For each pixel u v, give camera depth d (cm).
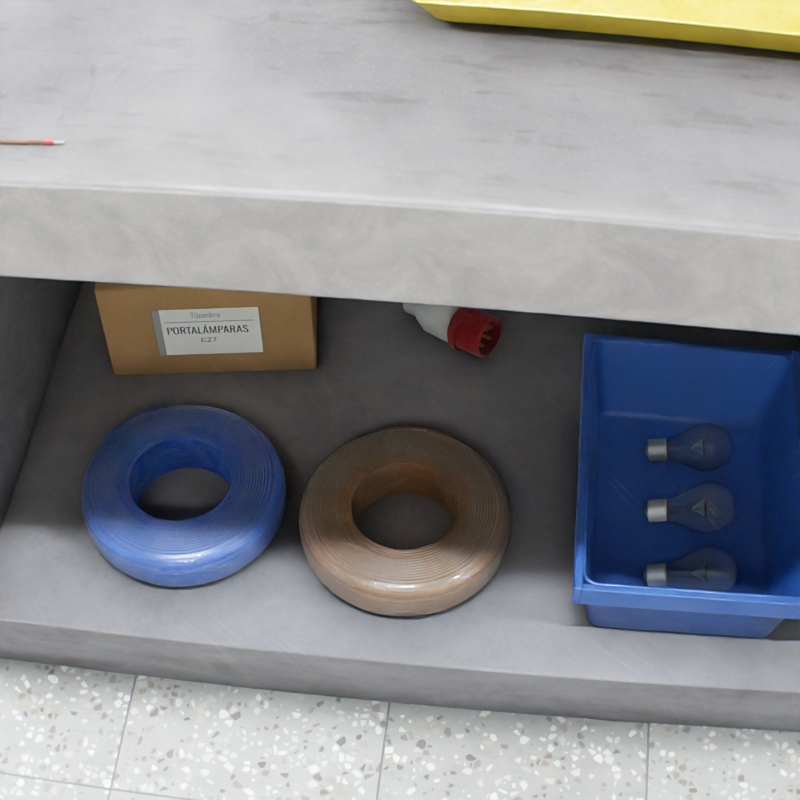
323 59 101.7
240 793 156.0
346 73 100.6
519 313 187.3
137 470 166.5
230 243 96.8
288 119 97.5
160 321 173.5
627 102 98.4
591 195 92.3
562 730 160.5
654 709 157.8
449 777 157.0
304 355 179.3
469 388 179.4
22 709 162.5
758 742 158.7
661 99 98.7
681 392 172.4
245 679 162.6
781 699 153.3
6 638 162.4
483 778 156.9
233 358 179.4
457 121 97.1
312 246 96.2
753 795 154.5
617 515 166.7
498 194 92.4
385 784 156.6
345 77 100.3
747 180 93.3
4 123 98.1
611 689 155.0
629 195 92.3
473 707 161.7
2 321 161.9
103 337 185.6
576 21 101.1
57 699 163.4
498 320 180.0
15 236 98.4
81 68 101.8
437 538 165.4
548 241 93.3
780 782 155.4
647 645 156.0
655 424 175.1
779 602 145.2
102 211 95.6
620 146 95.4
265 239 96.1
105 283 169.6
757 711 156.0
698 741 159.1
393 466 165.1
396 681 158.7
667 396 173.1
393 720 161.6
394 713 162.2
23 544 165.2
